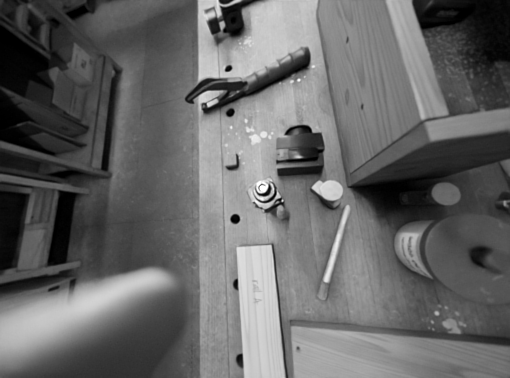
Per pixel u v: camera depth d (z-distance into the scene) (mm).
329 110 298
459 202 234
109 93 1591
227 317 274
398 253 231
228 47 374
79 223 1518
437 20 272
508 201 215
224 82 298
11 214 1322
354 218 259
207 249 301
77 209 1553
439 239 176
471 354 192
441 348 198
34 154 1060
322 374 218
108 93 1581
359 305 238
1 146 936
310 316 248
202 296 288
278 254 273
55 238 1548
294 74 326
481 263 166
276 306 243
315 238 266
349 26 210
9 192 1323
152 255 1301
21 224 1367
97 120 1462
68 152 1442
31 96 1381
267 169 303
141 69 1704
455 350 195
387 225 248
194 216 1283
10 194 1327
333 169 279
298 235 272
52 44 2147
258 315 246
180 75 1574
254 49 358
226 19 342
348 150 250
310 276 258
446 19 271
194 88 292
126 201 1448
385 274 238
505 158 168
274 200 241
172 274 1237
